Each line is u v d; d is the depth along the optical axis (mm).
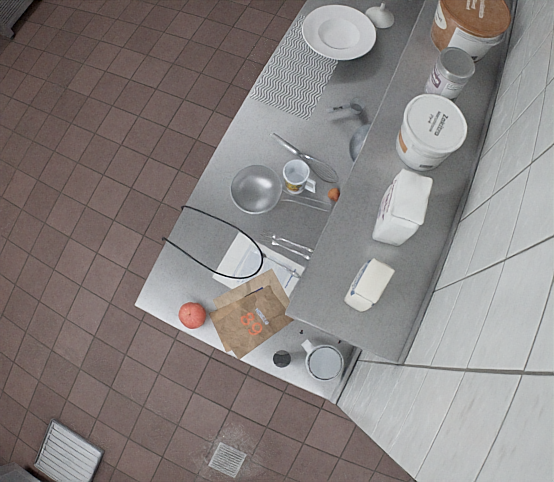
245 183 1552
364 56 1675
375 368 1052
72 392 2216
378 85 1644
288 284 1472
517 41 910
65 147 2550
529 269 463
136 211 2451
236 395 2226
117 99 2621
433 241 909
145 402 2213
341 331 868
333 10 1667
